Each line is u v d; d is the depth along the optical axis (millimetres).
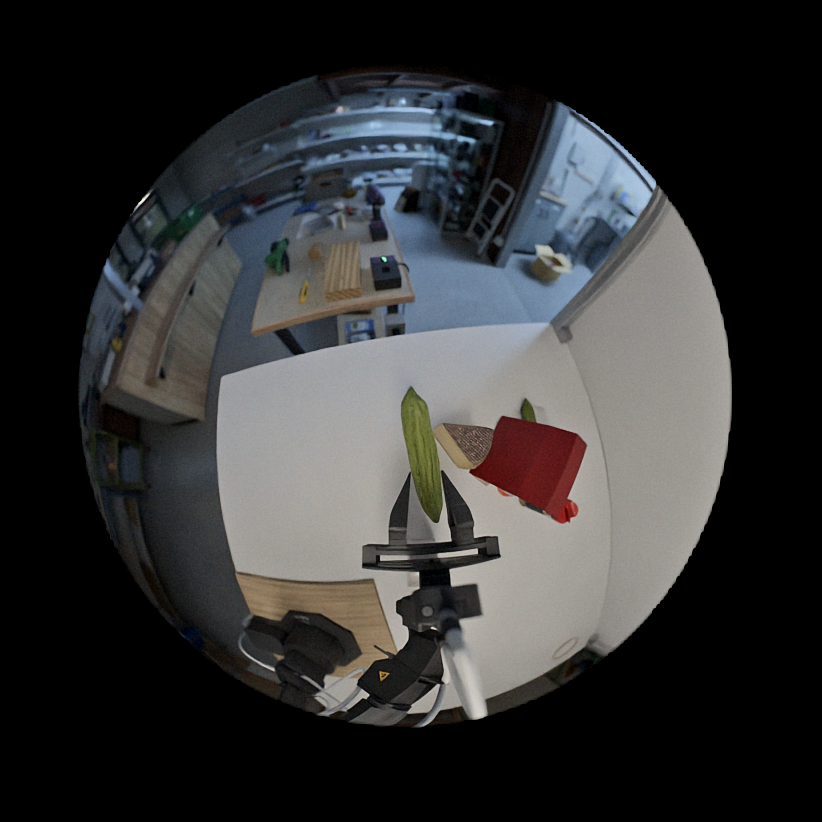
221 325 1527
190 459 1113
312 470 390
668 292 147
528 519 365
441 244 1916
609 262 261
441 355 481
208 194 1494
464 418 436
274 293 626
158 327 716
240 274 1775
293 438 409
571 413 447
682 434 157
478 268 1806
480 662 220
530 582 311
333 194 951
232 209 2013
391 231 757
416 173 1693
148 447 1066
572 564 315
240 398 430
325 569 322
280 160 1735
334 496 376
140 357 569
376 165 2436
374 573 326
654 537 170
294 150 1651
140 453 892
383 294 622
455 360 478
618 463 354
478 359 482
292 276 654
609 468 386
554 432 314
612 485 367
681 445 157
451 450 367
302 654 162
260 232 2111
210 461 1133
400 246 1872
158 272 622
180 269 828
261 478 375
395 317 744
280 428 414
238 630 612
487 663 215
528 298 1716
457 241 1958
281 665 103
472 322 1568
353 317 1291
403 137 1897
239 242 2065
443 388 455
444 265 1787
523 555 337
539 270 1786
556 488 254
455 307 1610
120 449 791
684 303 112
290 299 614
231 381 444
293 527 347
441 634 108
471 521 184
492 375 470
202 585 725
